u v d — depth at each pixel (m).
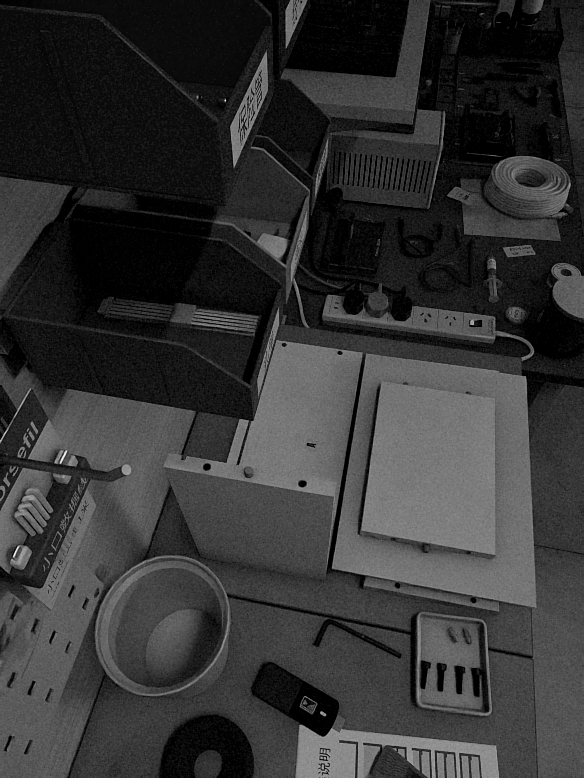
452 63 1.649
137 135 0.237
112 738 0.618
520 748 0.608
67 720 0.581
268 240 0.488
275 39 0.306
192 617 0.685
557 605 1.511
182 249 0.418
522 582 0.676
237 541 0.656
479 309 1.096
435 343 1.049
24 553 0.308
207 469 0.541
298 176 0.503
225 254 0.413
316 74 0.743
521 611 0.688
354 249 1.188
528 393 1.161
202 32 0.293
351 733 0.617
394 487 0.732
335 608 0.693
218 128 0.228
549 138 1.388
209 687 0.645
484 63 1.647
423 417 0.793
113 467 0.597
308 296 1.122
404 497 0.724
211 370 0.364
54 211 0.423
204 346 0.440
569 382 1.013
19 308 0.374
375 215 1.263
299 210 0.510
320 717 0.615
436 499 0.722
